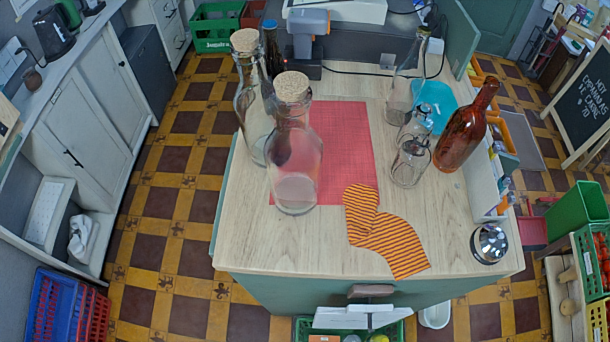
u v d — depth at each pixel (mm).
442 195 586
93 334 1121
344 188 590
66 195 1058
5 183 849
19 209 937
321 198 578
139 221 1540
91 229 1280
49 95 871
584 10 1656
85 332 1061
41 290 1001
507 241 488
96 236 1350
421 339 1249
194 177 1696
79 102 1099
